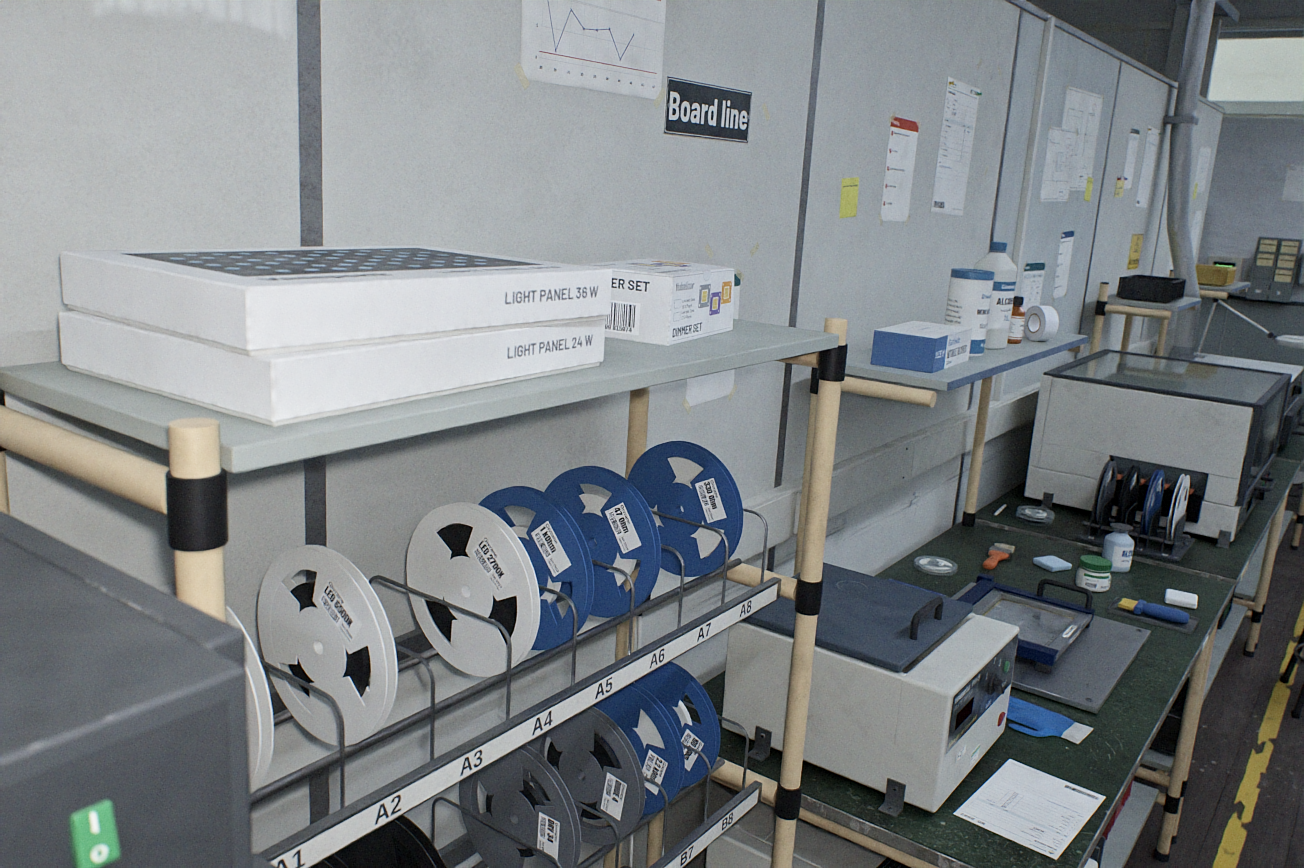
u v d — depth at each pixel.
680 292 1.118
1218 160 6.532
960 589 2.391
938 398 2.684
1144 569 2.594
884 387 1.881
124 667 0.412
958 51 2.379
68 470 0.704
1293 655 3.709
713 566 1.346
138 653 0.424
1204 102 4.725
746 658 1.648
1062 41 2.965
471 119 1.241
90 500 0.955
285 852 0.789
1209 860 2.703
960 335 2.019
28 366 0.827
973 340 2.138
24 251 0.872
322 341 0.718
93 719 0.373
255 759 0.787
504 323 0.850
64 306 0.906
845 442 2.270
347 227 1.127
